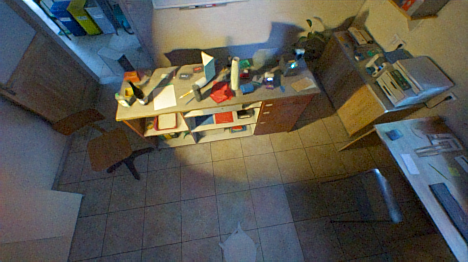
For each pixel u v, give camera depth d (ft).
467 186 4.724
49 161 6.977
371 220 4.759
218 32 8.078
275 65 5.962
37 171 6.481
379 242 6.183
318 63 9.428
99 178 7.305
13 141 5.868
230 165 7.519
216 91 5.421
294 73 5.592
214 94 5.355
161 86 5.564
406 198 6.846
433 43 5.677
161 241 6.244
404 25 6.431
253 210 6.690
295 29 8.558
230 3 7.048
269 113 6.196
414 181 4.797
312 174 7.312
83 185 7.177
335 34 7.902
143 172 7.408
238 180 7.221
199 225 6.469
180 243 6.211
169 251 6.103
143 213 6.672
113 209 6.746
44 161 6.784
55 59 7.198
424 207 4.519
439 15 5.436
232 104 5.263
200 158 7.677
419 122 5.662
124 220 6.566
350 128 7.785
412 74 5.442
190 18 7.328
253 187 7.086
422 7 5.224
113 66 9.347
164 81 5.663
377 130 5.555
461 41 5.044
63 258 5.731
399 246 5.556
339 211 6.650
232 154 7.752
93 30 11.534
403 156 5.121
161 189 7.078
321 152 7.761
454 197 4.532
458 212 4.385
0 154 5.478
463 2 4.898
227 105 5.269
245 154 7.747
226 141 8.048
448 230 4.250
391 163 7.503
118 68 9.287
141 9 6.747
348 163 7.519
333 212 6.635
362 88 6.853
